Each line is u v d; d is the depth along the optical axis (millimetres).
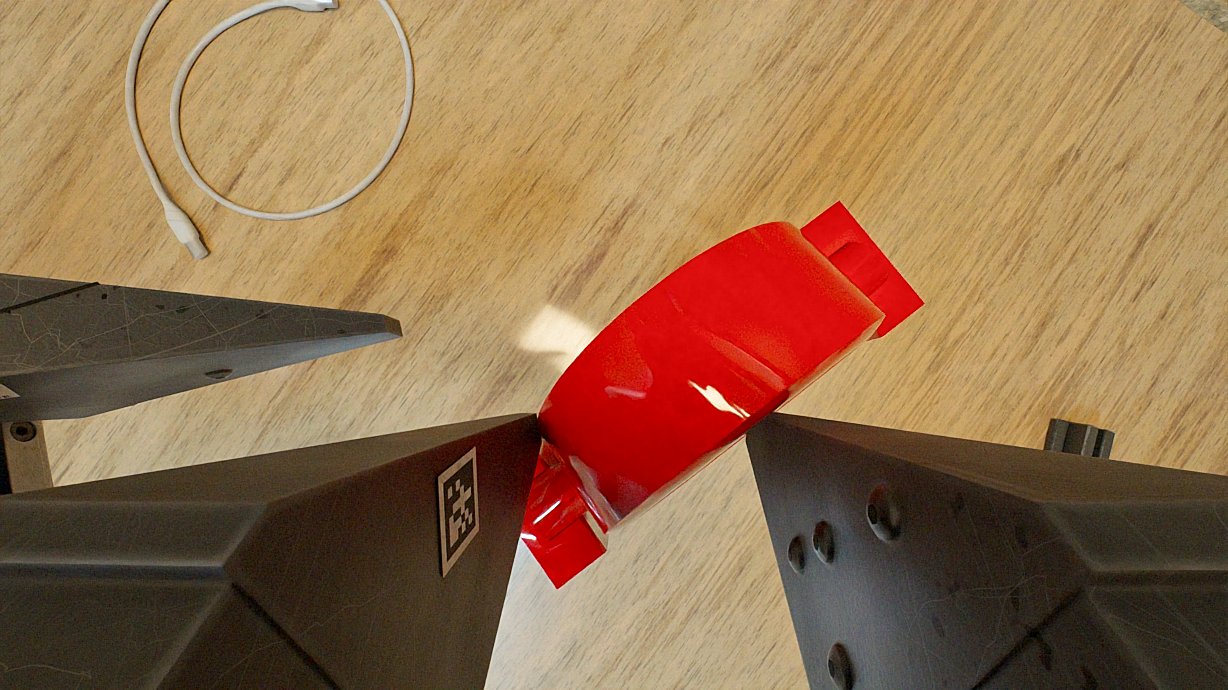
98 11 325
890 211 316
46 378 86
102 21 325
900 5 322
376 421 312
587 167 319
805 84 320
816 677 76
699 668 305
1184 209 315
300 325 110
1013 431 310
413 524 57
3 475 114
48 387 91
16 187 320
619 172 318
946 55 321
